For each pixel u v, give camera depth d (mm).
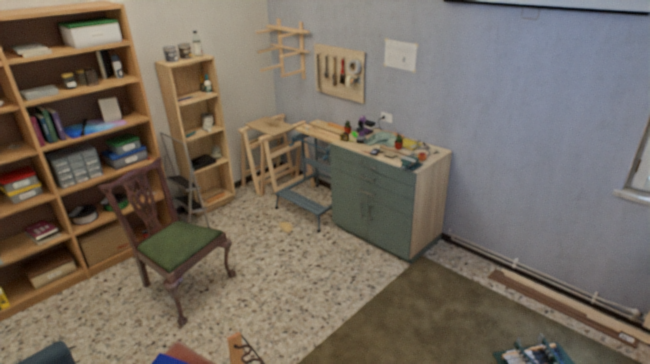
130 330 3077
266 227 4134
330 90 4142
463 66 3161
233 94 4390
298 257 3733
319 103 4353
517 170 3175
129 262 3729
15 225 3314
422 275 3483
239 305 3259
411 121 3660
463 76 3189
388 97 3732
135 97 3503
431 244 3790
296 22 4152
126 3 3393
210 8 3913
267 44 4499
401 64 3516
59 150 3365
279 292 3368
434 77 3356
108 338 3020
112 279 3546
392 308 3180
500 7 2838
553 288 3323
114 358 2875
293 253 3782
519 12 2771
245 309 3222
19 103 2816
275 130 4316
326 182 4729
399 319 3091
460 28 3071
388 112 3793
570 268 3182
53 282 3400
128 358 2872
